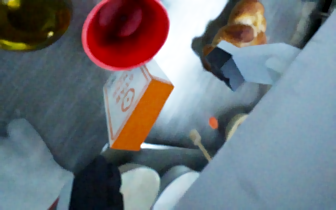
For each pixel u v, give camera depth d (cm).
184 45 38.7
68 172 29.3
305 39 237.2
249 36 38.8
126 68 23.1
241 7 41.7
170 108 39.0
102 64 21.5
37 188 26.1
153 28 28.7
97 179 6.6
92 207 6.1
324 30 6.2
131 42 29.1
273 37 56.4
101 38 26.5
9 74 24.1
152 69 24.8
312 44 5.9
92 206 6.1
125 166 32.1
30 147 25.2
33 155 25.2
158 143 38.5
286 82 5.2
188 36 39.0
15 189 24.7
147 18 30.8
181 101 40.3
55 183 27.2
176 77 38.7
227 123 50.0
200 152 43.1
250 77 8.7
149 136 37.1
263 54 7.5
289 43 216.6
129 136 21.0
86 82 29.3
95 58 21.1
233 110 50.7
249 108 54.7
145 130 22.0
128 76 26.2
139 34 30.5
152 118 22.3
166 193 40.1
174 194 40.7
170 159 40.8
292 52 6.9
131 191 34.7
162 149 39.2
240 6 42.0
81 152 30.4
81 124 29.8
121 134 20.4
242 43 40.2
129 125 20.8
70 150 29.4
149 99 21.8
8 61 23.9
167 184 35.3
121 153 34.2
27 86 25.3
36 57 25.4
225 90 47.7
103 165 7.4
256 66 8.1
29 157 24.9
